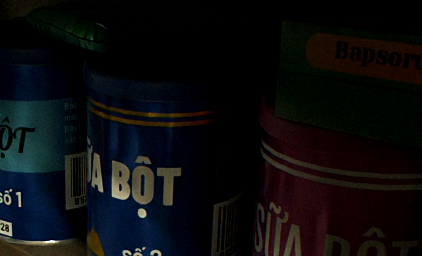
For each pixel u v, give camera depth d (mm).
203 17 684
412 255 482
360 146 462
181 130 588
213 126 591
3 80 706
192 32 697
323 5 599
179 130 588
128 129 598
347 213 479
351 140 463
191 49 663
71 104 710
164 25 651
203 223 617
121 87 588
